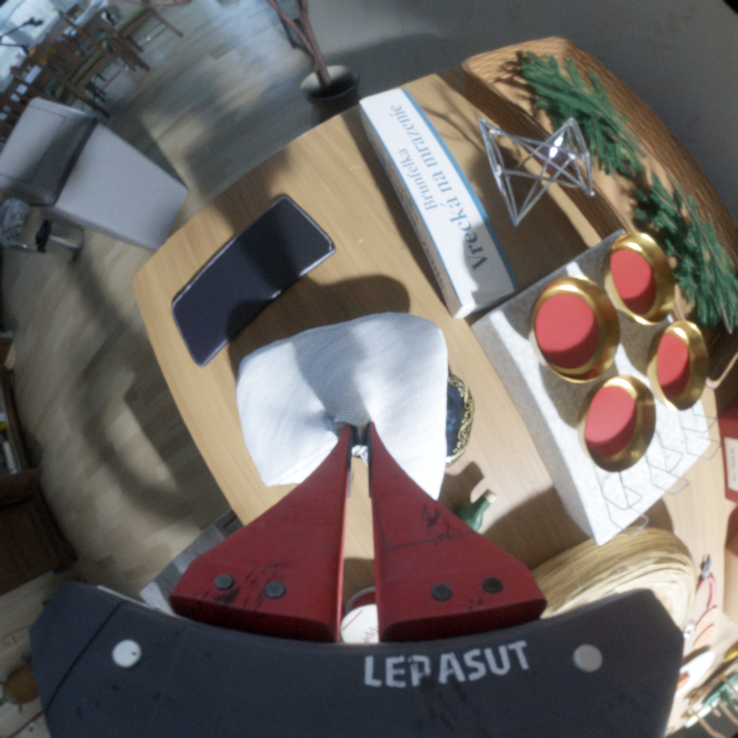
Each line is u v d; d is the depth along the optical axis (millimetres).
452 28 329
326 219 244
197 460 1121
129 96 1265
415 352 188
